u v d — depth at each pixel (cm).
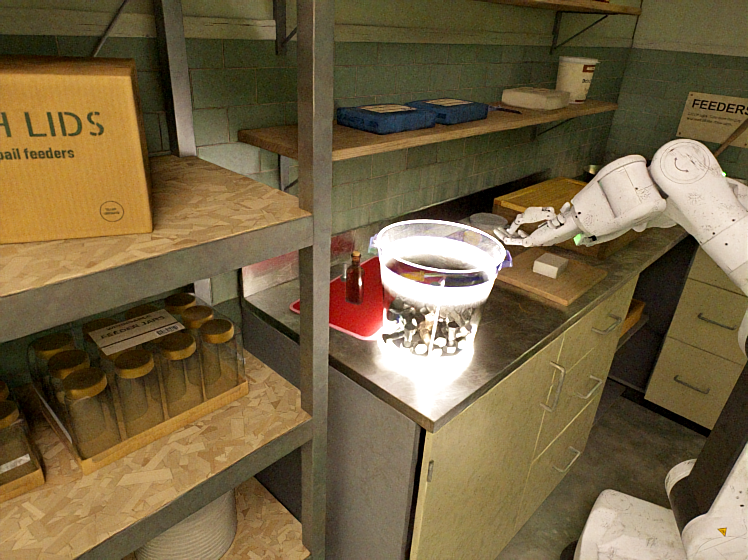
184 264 64.9
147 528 75.6
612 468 206.9
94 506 75.8
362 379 104.4
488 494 130.6
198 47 101.0
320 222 79.4
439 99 146.0
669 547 133.6
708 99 234.4
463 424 103.2
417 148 160.1
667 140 251.0
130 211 65.6
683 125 244.0
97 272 57.5
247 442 88.8
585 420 181.2
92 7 86.6
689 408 218.9
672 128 248.1
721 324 197.5
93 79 58.1
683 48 235.6
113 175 63.0
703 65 232.6
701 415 216.3
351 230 149.2
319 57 68.8
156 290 63.4
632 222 81.2
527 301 136.2
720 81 230.0
